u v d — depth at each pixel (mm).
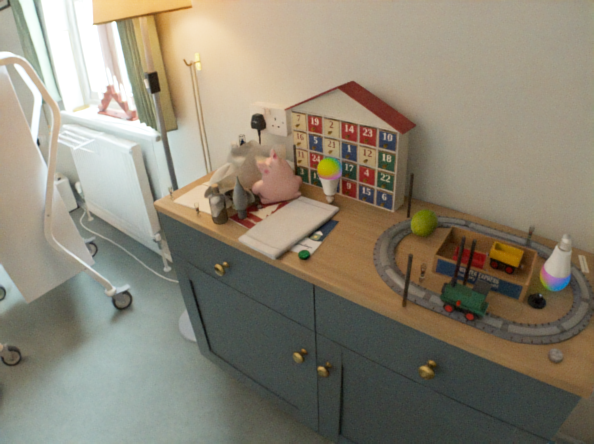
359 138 953
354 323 797
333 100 955
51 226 1520
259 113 1218
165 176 1836
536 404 587
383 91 968
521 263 768
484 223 912
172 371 1530
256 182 1048
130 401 1405
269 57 1142
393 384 808
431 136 942
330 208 1001
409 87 919
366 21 906
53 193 1481
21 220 1423
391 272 778
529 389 585
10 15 2374
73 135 2048
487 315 661
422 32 834
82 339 1684
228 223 989
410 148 994
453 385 696
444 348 671
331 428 1080
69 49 2187
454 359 667
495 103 805
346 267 816
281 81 1156
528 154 805
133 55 1385
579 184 753
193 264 1132
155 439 1266
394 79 934
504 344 607
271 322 1003
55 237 1547
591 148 705
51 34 2061
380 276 781
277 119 1188
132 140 1893
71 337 1694
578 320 612
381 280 774
